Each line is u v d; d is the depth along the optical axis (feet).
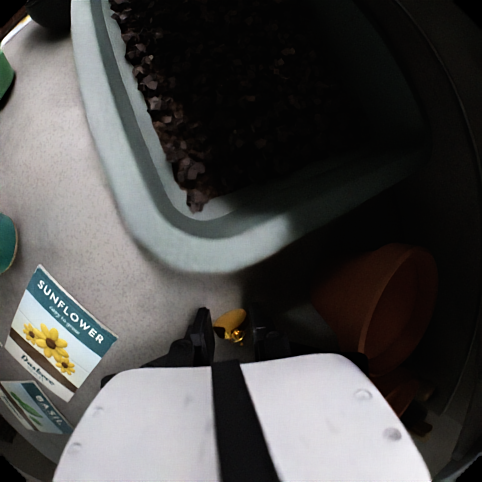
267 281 0.555
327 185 0.244
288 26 0.289
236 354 0.559
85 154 0.403
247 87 0.294
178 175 0.290
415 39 0.259
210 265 0.195
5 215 0.324
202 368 0.249
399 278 0.483
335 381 0.189
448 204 0.453
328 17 0.275
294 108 0.328
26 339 0.382
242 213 0.276
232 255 0.199
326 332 0.633
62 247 0.412
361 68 0.307
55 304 0.408
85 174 0.410
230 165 0.323
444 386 0.611
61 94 0.354
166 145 0.282
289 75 0.329
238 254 0.200
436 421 0.656
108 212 0.437
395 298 0.499
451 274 0.518
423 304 0.427
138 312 0.479
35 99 0.327
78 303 0.430
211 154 0.282
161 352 0.504
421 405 0.846
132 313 0.475
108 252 0.446
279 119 0.320
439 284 0.583
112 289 0.457
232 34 0.290
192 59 0.272
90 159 0.409
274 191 0.332
